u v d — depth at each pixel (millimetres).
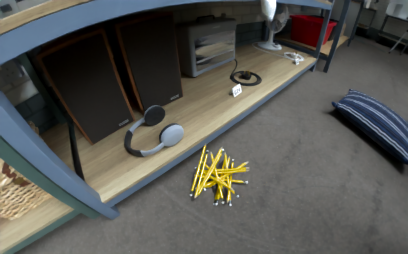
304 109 794
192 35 670
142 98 573
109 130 542
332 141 620
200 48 731
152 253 379
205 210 473
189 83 800
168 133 469
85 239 393
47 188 285
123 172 451
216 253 376
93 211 426
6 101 158
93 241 392
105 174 446
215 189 523
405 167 450
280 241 378
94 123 487
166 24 468
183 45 730
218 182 487
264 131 698
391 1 2193
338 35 895
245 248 378
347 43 2053
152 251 384
